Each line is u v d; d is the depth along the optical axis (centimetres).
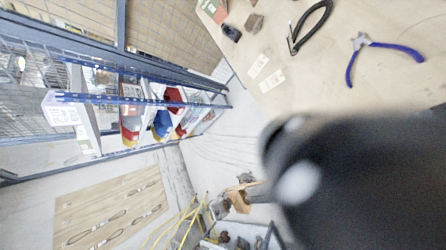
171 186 235.0
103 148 197.7
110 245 149.9
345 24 24.6
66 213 141.6
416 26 19.1
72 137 107.0
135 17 59.1
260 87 39.2
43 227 128.6
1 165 131.9
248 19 37.3
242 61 43.5
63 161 162.3
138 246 165.4
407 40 19.8
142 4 55.0
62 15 48.6
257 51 38.9
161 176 232.9
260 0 36.8
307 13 27.9
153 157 242.2
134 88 78.6
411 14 19.3
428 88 18.8
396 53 20.6
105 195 169.9
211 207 124.5
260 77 39.0
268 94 37.5
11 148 141.6
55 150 162.9
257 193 99.3
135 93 76.7
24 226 122.4
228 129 167.6
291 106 33.1
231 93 157.9
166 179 235.9
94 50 60.0
